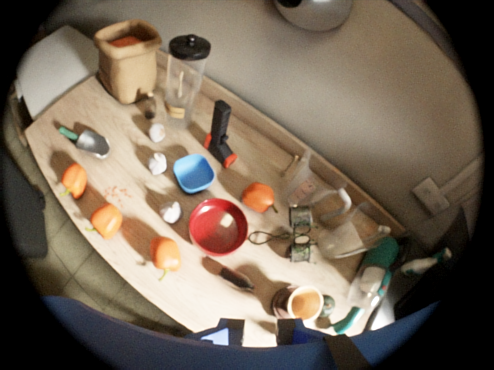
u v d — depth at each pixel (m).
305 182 0.553
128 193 0.557
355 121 0.590
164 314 1.060
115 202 0.531
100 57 0.596
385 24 0.359
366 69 0.472
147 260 0.483
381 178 0.648
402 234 0.722
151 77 0.686
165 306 0.433
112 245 0.471
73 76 0.738
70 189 0.451
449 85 0.329
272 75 0.651
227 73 0.737
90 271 1.036
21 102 1.000
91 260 1.077
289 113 0.711
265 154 0.757
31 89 0.628
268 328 0.463
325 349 0.052
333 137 0.671
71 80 0.724
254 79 0.697
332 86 0.565
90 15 0.898
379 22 0.366
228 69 0.724
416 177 0.553
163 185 0.601
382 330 0.053
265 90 0.703
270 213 0.649
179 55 0.476
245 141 0.762
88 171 0.545
